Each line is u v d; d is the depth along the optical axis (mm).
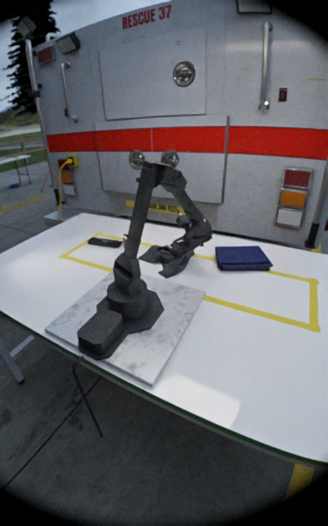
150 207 2032
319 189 1347
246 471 935
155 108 1608
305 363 568
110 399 1286
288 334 653
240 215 1675
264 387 527
